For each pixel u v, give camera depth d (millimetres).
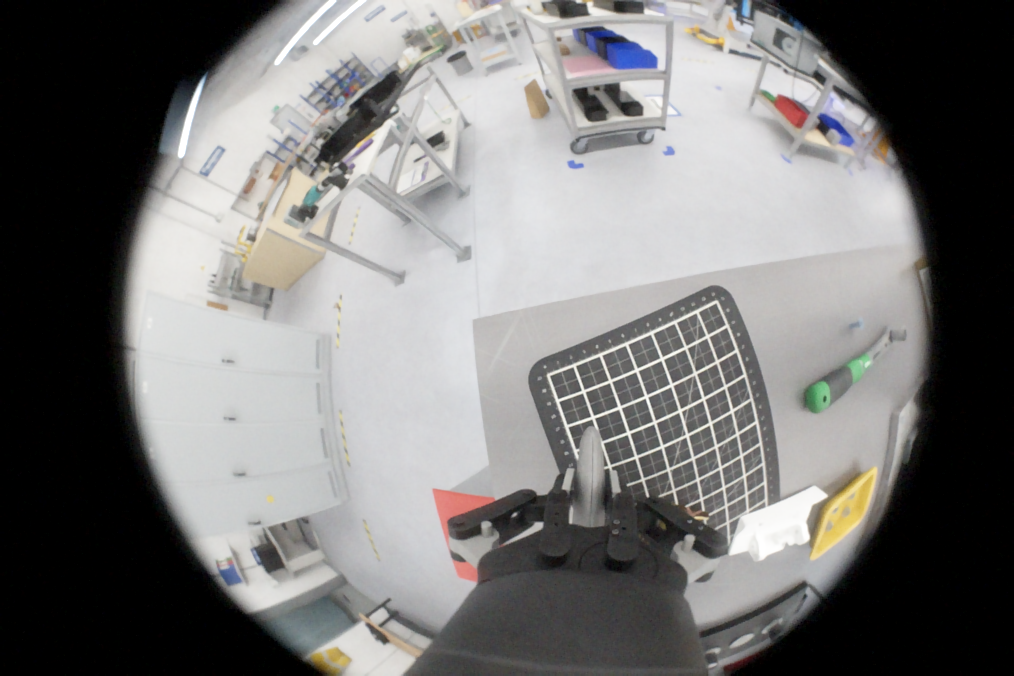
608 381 196
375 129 773
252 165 1974
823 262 130
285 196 1477
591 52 777
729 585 91
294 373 1285
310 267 2199
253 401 868
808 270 140
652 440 174
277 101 1924
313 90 2725
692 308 184
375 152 665
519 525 105
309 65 2207
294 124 2548
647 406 182
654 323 193
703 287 185
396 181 804
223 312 720
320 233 2030
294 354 1318
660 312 193
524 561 61
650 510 91
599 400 196
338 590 1323
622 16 351
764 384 146
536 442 207
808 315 136
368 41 3061
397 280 1515
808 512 76
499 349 235
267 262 1732
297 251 1821
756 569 84
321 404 1471
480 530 83
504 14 2057
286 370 1217
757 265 167
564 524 80
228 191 1651
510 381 226
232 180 1664
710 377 168
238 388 769
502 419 221
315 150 2250
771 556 81
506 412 221
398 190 1444
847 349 103
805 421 119
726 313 172
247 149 1752
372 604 1116
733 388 158
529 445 209
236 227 2067
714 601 88
